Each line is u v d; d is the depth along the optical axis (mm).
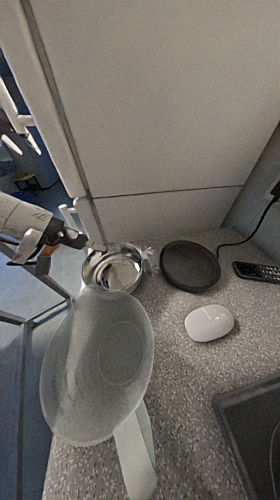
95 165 287
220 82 228
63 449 152
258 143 322
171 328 249
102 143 261
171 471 141
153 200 384
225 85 233
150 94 223
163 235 510
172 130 268
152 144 280
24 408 680
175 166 324
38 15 151
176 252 383
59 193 3129
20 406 612
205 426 164
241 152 331
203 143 298
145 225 451
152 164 310
